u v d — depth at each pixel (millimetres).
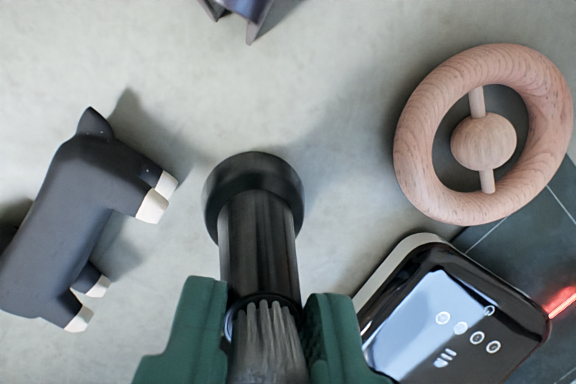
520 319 194
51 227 132
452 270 177
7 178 158
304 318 98
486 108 178
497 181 183
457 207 170
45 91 148
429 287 178
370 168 181
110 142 139
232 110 161
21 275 136
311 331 89
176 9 143
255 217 126
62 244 135
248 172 151
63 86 148
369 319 185
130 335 198
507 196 174
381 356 191
